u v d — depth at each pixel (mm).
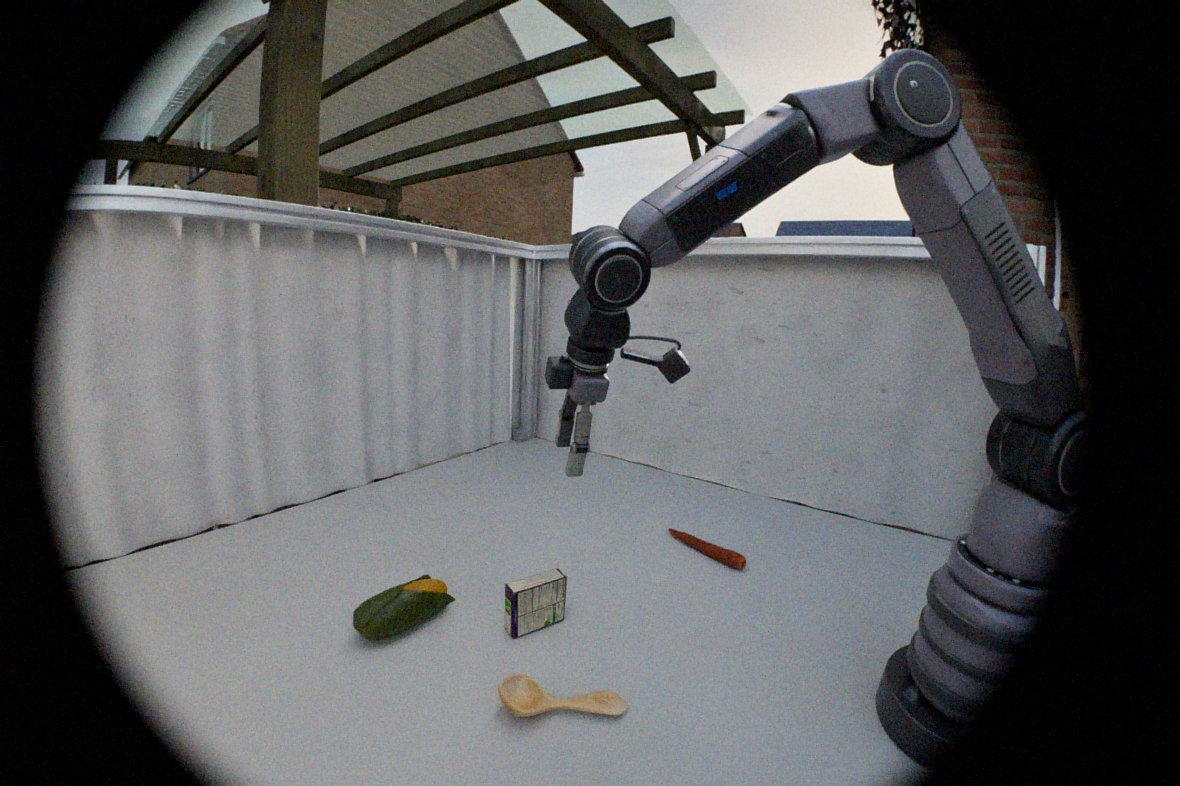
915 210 367
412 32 2043
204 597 636
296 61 865
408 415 1189
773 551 874
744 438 1166
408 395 1180
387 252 1079
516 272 1448
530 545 869
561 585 646
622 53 1849
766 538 926
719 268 1152
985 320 362
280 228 874
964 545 444
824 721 479
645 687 539
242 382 861
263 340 884
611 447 1414
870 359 979
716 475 1228
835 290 1000
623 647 609
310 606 650
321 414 1004
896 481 969
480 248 1247
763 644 615
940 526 922
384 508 991
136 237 675
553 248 1383
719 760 437
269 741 420
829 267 1002
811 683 539
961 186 324
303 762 404
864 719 475
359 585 713
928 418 923
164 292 723
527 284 1461
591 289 366
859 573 792
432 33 1963
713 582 768
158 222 696
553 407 1519
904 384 935
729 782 410
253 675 506
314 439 995
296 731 439
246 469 888
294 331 927
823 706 501
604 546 877
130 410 708
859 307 976
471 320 1323
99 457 665
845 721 476
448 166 4445
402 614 594
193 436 799
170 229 714
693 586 756
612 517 1000
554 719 489
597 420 1421
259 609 629
